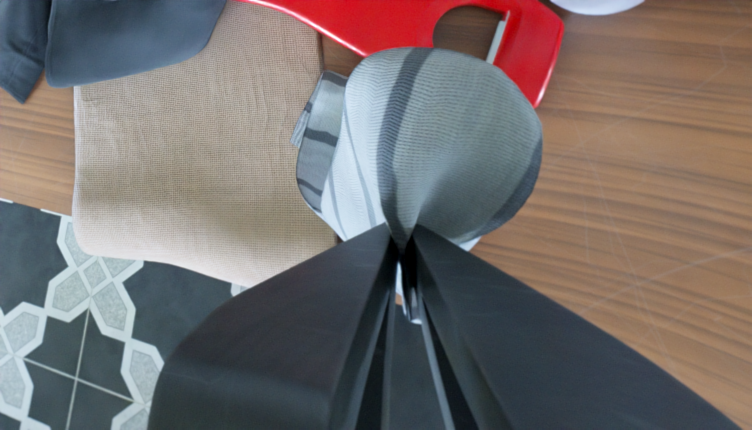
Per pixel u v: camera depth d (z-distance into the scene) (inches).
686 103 9.89
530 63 10.34
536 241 10.14
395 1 11.18
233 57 12.60
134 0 12.49
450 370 3.89
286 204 11.55
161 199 12.27
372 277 3.73
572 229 10.01
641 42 10.24
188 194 12.15
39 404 49.24
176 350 2.77
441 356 3.97
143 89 13.17
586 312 9.75
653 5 10.30
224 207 11.90
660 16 10.24
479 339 2.89
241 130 12.21
